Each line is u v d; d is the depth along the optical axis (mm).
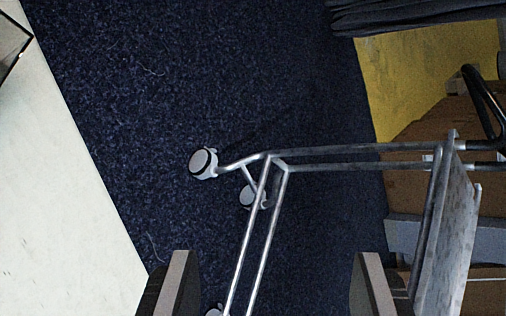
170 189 1550
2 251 398
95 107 1284
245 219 1852
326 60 2086
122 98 1343
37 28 1096
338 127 2249
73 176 436
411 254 2890
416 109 2967
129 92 1356
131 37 1315
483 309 2661
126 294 509
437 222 952
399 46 2661
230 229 1799
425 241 1068
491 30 4494
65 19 1147
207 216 1698
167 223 1568
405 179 2588
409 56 2791
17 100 377
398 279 133
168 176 1533
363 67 2354
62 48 1164
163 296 126
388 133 2681
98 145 1319
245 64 1696
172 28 1417
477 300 2641
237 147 1747
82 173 442
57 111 408
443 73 3318
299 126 2010
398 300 125
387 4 1867
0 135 374
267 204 1712
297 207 2097
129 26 1300
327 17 2039
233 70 1656
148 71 1389
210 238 1729
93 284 476
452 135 962
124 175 1407
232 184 1763
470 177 2325
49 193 421
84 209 452
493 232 2331
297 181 2065
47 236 428
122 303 507
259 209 1779
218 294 1813
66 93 1208
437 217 954
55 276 442
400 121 2791
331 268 2409
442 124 2666
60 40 1154
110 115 1327
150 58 1383
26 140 393
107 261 483
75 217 446
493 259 2431
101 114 1304
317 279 2324
